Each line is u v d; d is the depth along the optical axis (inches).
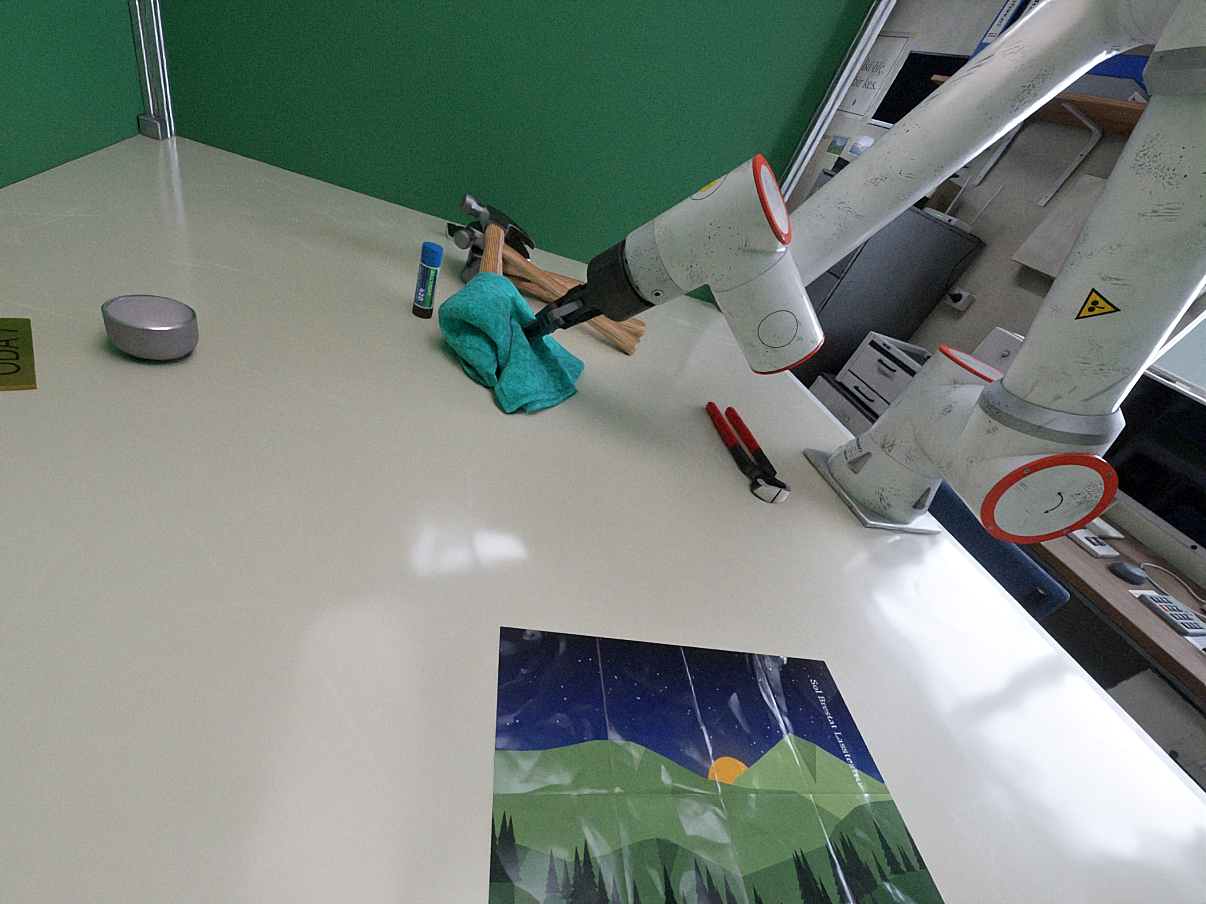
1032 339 18.42
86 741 9.05
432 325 25.82
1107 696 22.39
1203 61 12.88
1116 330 16.25
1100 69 63.34
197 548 12.48
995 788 15.86
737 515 22.54
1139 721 43.84
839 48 38.50
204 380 16.97
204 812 8.90
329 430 17.31
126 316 16.76
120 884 7.92
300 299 23.12
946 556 26.89
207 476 14.16
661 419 27.07
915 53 94.87
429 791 10.35
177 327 16.22
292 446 16.15
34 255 18.72
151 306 17.14
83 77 25.34
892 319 89.01
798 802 13.08
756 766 13.43
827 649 17.96
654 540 19.11
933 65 91.33
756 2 35.45
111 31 27.02
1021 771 16.83
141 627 10.73
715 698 14.62
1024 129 80.01
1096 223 16.03
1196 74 13.09
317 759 10.08
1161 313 15.67
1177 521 54.72
